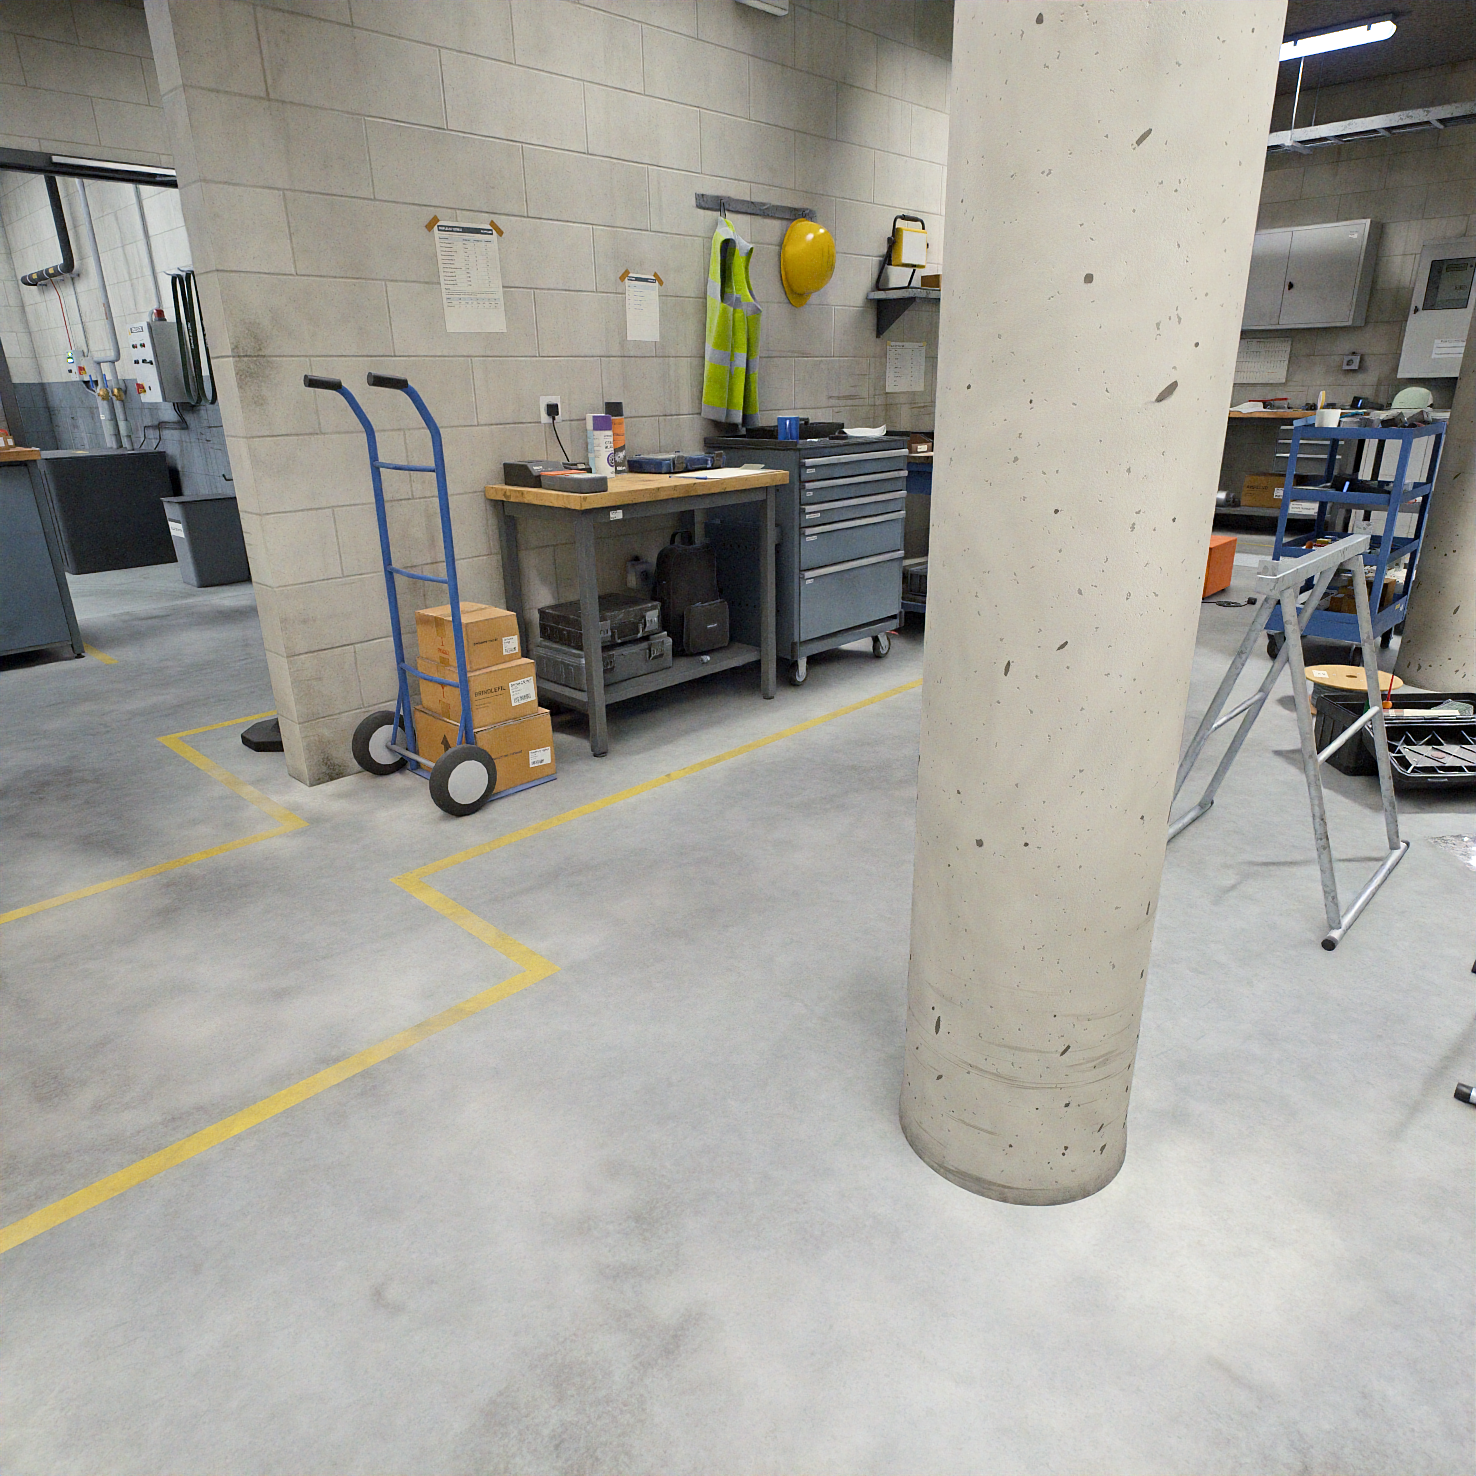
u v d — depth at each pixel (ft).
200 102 7.805
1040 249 3.388
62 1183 4.926
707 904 7.424
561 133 10.071
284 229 8.441
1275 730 10.761
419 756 9.484
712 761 10.194
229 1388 3.900
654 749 10.558
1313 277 21.580
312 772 9.714
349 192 8.747
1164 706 3.948
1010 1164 4.644
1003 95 3.343
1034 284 3.432
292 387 8.775
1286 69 20.059
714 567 11.789
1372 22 17.092
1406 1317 4.098
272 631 9.346
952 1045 4.614
